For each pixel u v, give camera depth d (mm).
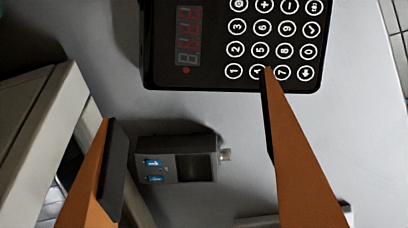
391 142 560
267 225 602
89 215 152
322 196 126
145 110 560
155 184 601
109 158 169
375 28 505
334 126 555
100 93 554
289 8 475
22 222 373
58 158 444
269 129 152
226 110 554
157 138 564
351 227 598
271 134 148
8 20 522
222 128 564
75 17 517
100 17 516
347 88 535
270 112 155
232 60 497
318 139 564
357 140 561
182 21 478
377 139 560
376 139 560
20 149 407
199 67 499
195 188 601
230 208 610
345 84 533
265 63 499
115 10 512
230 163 583
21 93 493
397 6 1425
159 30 481
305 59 498
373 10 497
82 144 522
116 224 165
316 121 554
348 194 593
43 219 589
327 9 477
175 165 547
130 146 581
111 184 165
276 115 153
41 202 403
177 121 563
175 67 498
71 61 515
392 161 571
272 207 607
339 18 503
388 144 562
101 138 175
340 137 561
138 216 565
